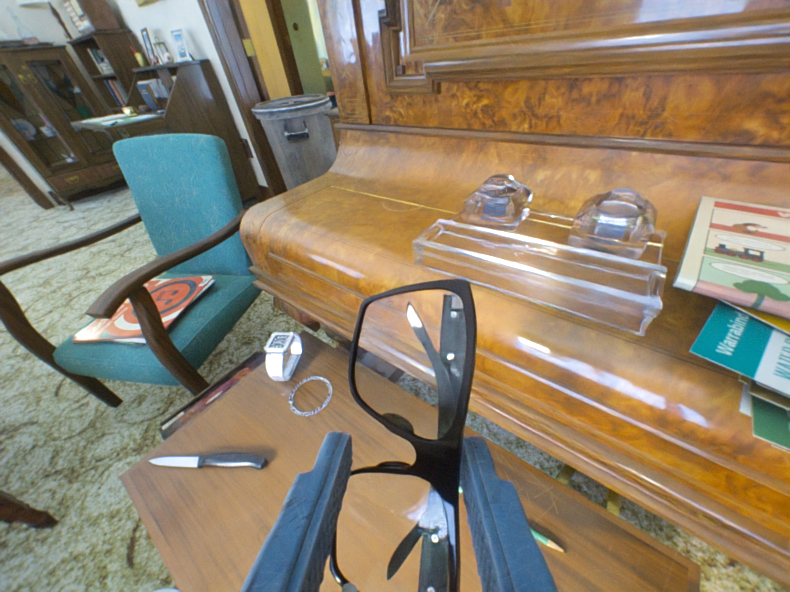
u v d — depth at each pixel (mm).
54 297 1859
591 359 270
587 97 398
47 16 2789
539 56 394
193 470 437
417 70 509
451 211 482
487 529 89
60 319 1681
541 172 462
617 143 396
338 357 573
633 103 375
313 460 432
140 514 401
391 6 461
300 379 542
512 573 77
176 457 447
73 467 1030
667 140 377
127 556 826
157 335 816
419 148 574
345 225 479
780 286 228
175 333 973
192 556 361
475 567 330
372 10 498
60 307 1770
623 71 351
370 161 639
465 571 328
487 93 465
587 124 414
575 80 395
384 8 468
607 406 268
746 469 222
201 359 1004
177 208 1156
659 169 386
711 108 339
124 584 781
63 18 2861
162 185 1126
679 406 238
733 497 246
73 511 925
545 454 924
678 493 267
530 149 466
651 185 392
